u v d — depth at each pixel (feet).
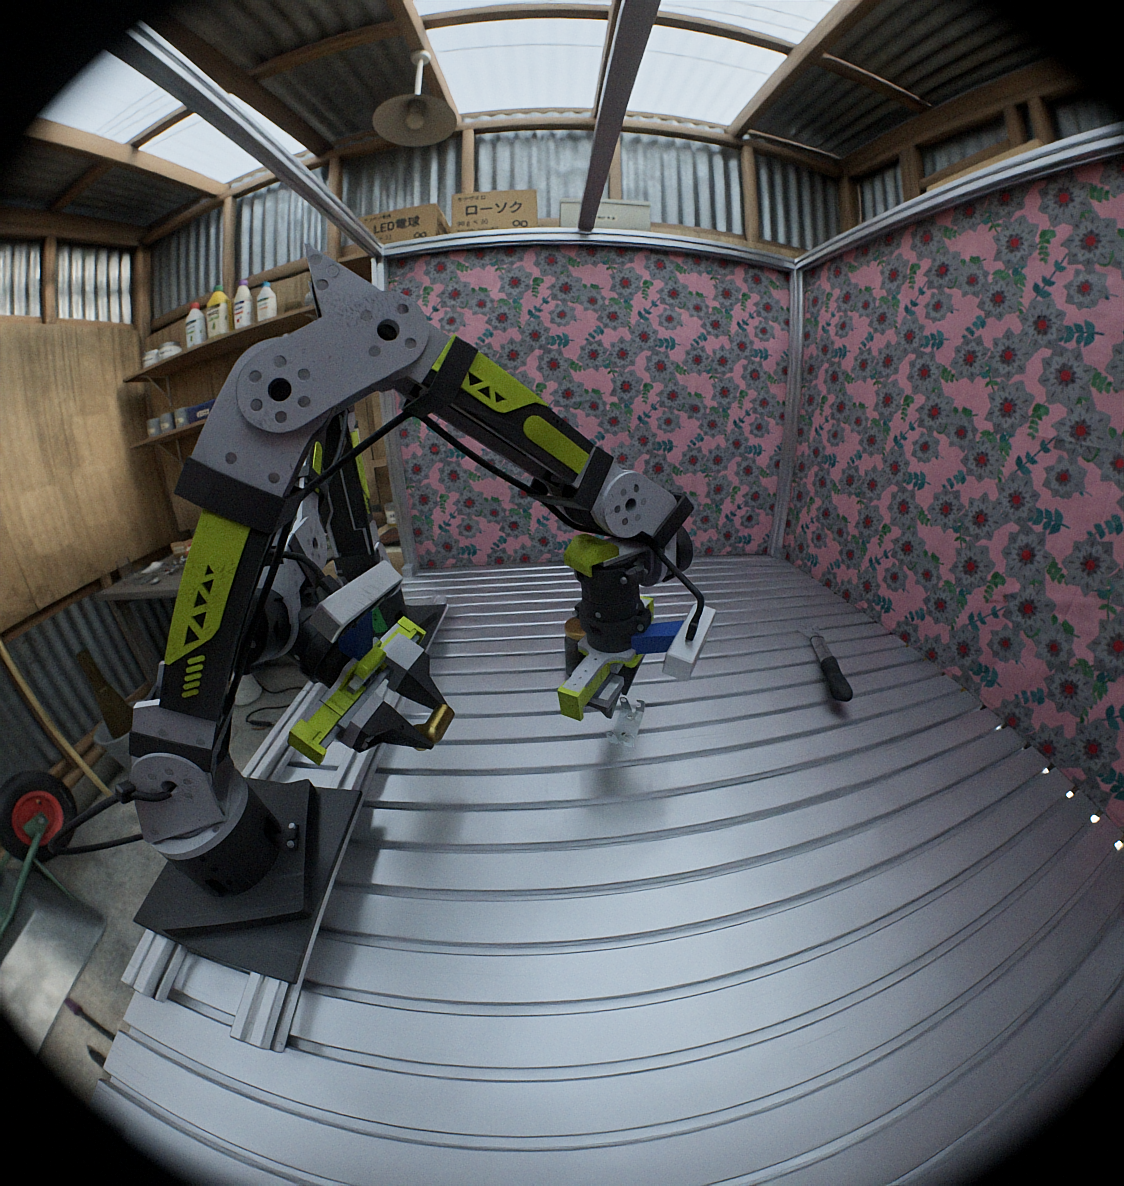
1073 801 0.699
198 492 0.430
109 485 3.354
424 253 2.090
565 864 0.944
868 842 0.879
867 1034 0.400
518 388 0.692
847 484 2.336
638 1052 0.477
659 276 2.330
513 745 1.388
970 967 0.435
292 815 0.850
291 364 0.454
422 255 2.107
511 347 2.494
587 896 0.855
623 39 0.546
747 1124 0.295
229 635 0.527
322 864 0.769
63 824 1.675
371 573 0.947
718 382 2.714
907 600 1.873
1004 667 1.211
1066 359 0.718
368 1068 0.390
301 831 0.808
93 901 1.527
